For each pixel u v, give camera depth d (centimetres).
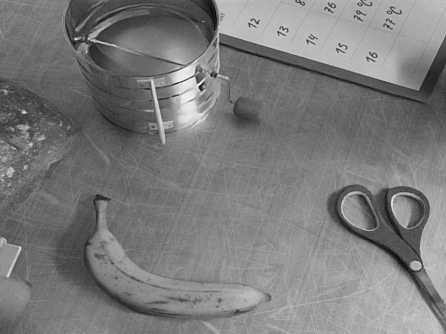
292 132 70.5
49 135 64.7
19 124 63.1
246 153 69.6
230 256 65.5
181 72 59.1
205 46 67.9
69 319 63.3
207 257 65.5
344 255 65.5
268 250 65.7
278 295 64.1
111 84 60.5
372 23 75.0
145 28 69.5
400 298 63.9
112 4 65.5
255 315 63.4
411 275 64.7
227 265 65.2
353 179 68.5
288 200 67.7
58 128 65.4
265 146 69.9
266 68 73.4
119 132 70.6
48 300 64.0
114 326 63.0
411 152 69.6
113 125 70.9
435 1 76.1
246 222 66.8
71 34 62.0
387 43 74.0
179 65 65.2
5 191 62.7
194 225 66.7
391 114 71.2
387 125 70.8
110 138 70.4
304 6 75.9
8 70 73.5
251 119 71.1
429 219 66.8
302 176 68.6
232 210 67.3
